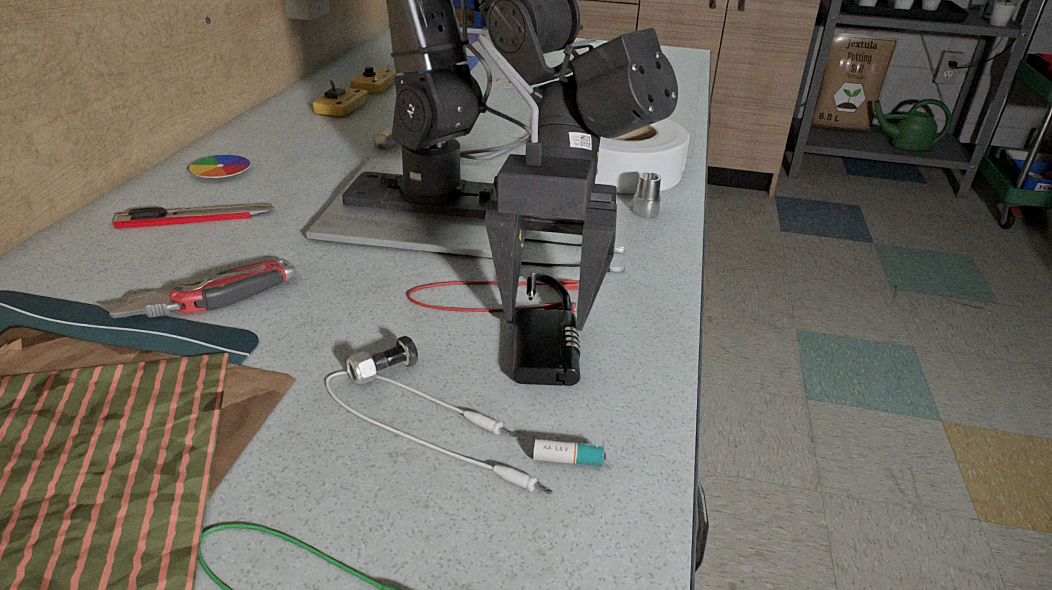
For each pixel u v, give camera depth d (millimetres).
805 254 2398
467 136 1048
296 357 605
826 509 1488
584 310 623
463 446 526
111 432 518
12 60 706
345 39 1387
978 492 1543
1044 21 2777
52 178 772
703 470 1566
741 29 2466
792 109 2566
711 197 2747
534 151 540
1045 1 2570
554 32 626
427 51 715
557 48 650
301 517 467
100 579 421
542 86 667
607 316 674
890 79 2996
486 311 672
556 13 621
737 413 1725
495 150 910
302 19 1171
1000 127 3005
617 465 516
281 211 827
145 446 508
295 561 439
